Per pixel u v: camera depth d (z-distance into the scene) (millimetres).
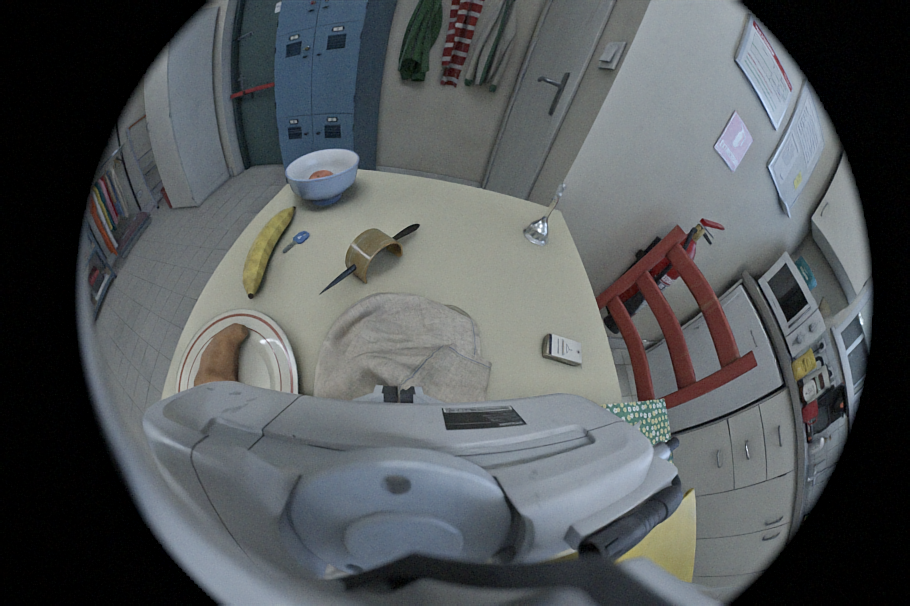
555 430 81
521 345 286
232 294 210
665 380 1060
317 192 294
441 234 368
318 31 477
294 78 667
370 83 949
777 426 292
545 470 55
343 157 356
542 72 679
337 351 219
